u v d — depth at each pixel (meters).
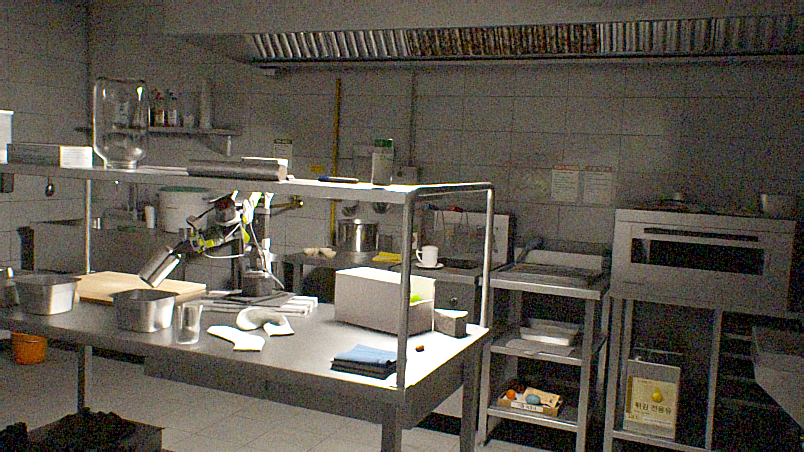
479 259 4.107
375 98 4.442
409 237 1.684
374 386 1.726
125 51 5.212
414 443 3.600
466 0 3.189
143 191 5.240
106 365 4.640
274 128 4.753
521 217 4.124
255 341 2.037
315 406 2.068
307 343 2.072
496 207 4.179
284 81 4.696
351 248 4.195
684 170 3.759
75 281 2.324
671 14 2.859
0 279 2.331
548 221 4.063
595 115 3.919
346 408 2.027
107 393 4.127
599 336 3.841
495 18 3.142
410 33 4.068
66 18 5.159
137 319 2.108
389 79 4.395
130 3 5.161
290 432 3.668
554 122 4.010
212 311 2.422
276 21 3.590
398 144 4.401
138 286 2.700
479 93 4.172
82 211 5.418
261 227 2.444
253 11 3.640
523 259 4.095
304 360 1.903
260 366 1.856
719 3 2.789
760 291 3.031
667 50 3.618
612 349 3.335
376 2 3.364
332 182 1.983
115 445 2.411
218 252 5.009
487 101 4.156
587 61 3.759
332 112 4.570
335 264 3.816
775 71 3.564
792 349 2.554
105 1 5.252
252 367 1.866
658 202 3.821
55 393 4.096
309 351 1.990
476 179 4.216
